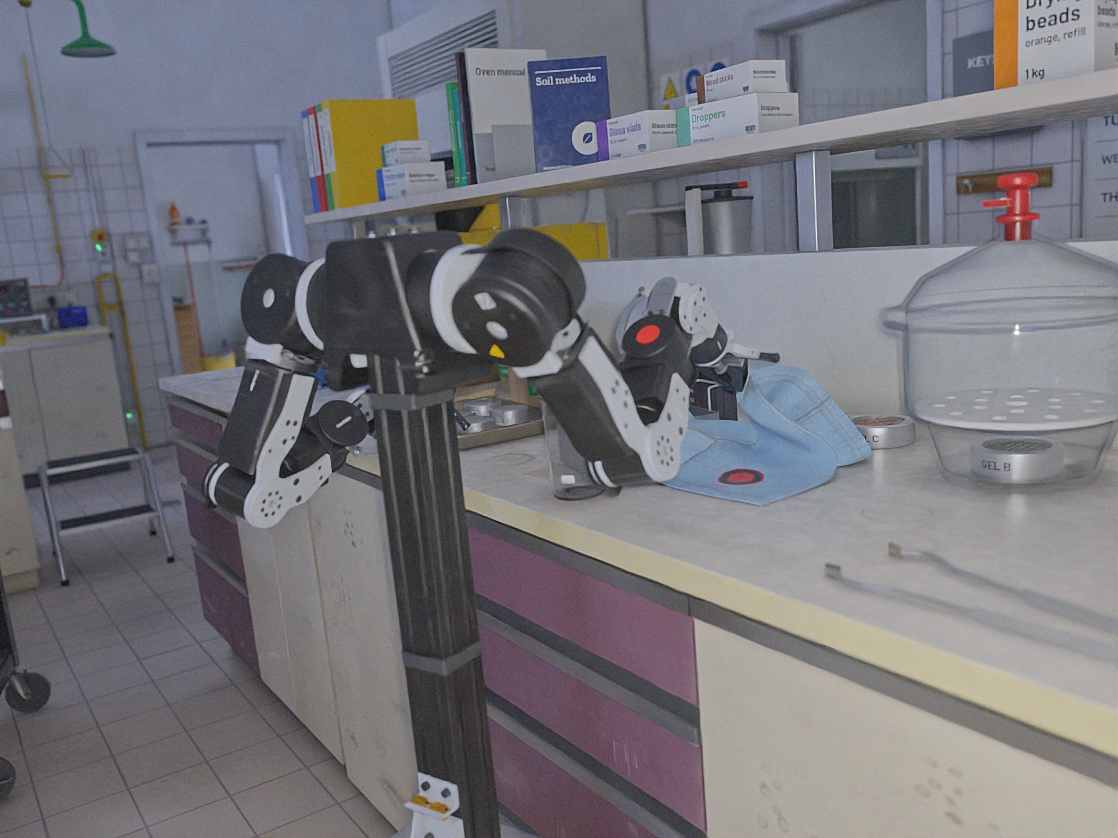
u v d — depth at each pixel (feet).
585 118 7.058
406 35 18.415
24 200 20.730
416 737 3.619
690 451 4.355
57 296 21.145
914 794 2.732
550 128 7.044
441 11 17.204
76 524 13.461
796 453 4.285
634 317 6.676
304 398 3.642
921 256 4.745
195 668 10.145
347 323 3.253
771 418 4.121
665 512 3.784
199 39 22.275
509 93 7.496
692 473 4.222
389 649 5.937
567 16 16.095
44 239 21.021
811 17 14.271
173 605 12.072
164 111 22.048
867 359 5.122
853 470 4.148
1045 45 3.795
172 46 21.983
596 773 4.259
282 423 3.586
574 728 4.244
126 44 21.471
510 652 4.616
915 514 3.494
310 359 3.727
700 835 3.701
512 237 2.970
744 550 3.276
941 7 12.354
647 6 16.869
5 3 20.160
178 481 18.978
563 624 4.162
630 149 5.921
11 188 20.575
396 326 3.127
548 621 4.264
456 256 3.057
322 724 7.426
